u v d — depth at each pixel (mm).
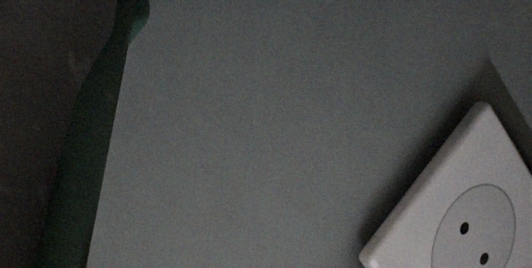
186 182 502
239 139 513
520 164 599
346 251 562
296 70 523
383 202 569
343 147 548
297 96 527
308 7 520
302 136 533
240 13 500
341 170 550
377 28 545
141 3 56
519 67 605
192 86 494
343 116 544
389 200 571
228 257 522
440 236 576
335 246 557
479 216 589
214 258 518
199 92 496
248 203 523
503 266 607
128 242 491
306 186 540
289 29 517
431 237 573
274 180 529
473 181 582
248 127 515
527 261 617
